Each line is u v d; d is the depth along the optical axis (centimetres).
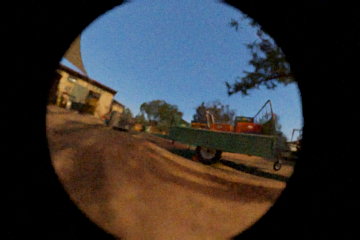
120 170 44.6
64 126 49.5
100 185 22.2
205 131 122.9
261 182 40.4
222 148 97.4
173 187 44.3
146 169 61.5
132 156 80.5
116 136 150.8
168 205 26.6
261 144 63.5
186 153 185.6
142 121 2484.4
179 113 1004.6
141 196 28.3
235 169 92.6
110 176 33.1
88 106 636.0
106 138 105.6
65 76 187.0
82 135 64.5
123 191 26.8
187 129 145.8
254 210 14.0
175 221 17.2
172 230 12.6
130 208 18.5
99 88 444.7
